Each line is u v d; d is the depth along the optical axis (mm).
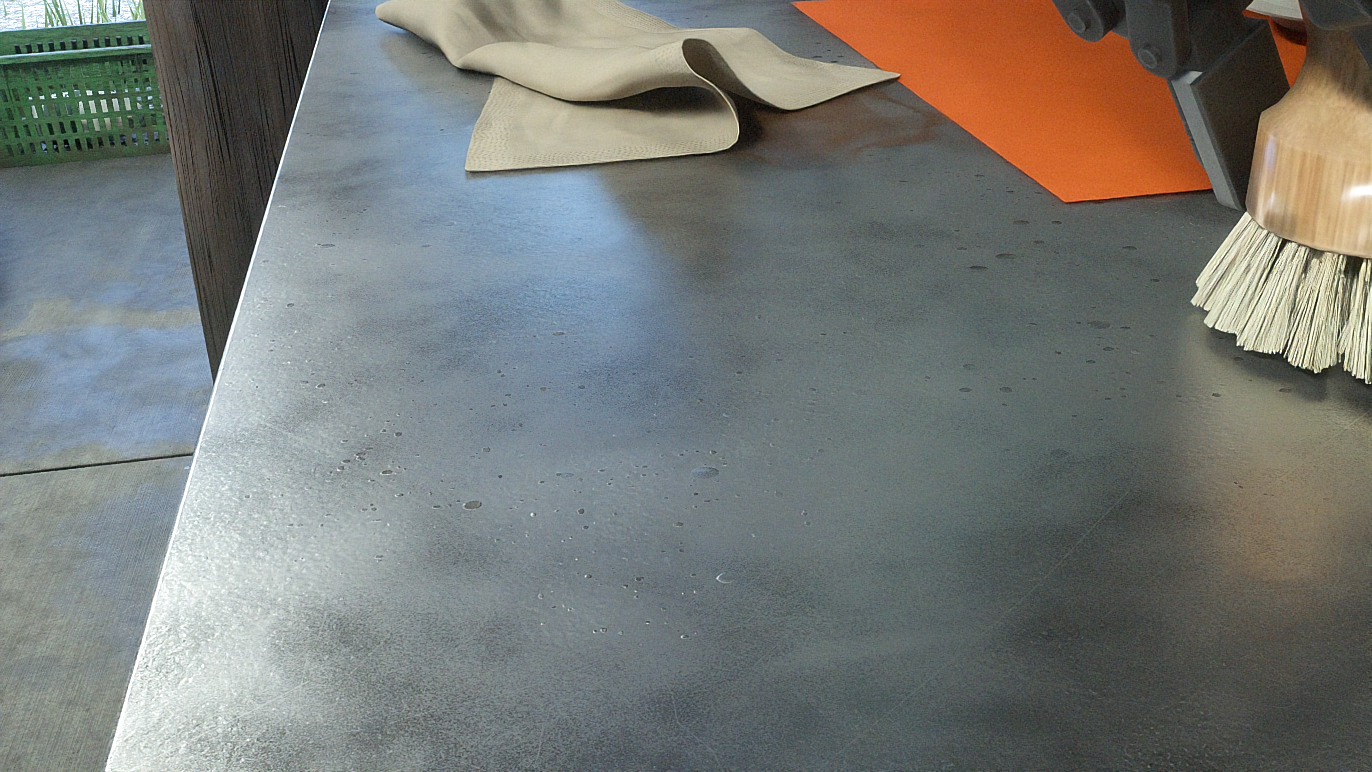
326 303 321
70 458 2156
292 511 236
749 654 196
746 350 289
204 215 1954
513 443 255
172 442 2194
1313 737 176
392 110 481
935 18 588
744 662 194
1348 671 188
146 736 184
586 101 477
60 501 2035
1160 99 458
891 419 259
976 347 287
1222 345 284
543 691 190
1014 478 238
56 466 2135
